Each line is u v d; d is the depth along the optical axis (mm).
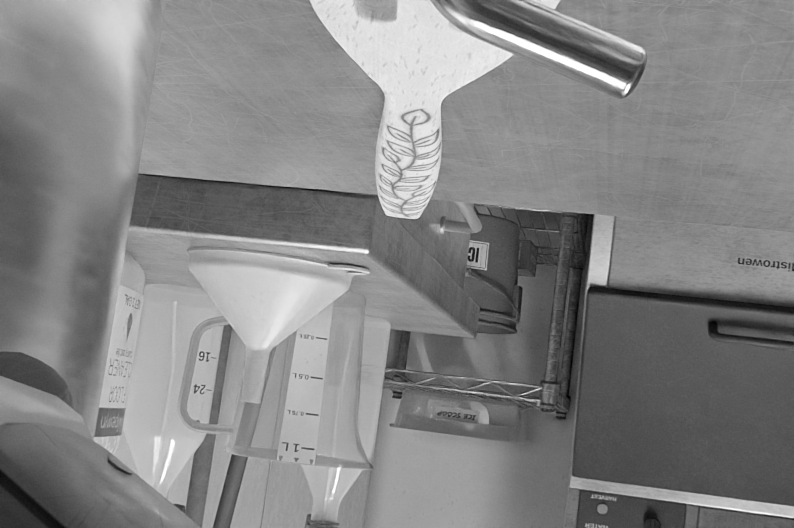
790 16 260
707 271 2206
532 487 2990
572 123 372
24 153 168
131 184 218
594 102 346
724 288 2196
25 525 79
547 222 3094
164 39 338
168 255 899
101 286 203
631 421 2358
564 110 358
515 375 3044
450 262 1235
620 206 493
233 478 1723
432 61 301
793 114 332
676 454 2378
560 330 2279
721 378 2252
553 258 3076
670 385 2288
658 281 2220
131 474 88
